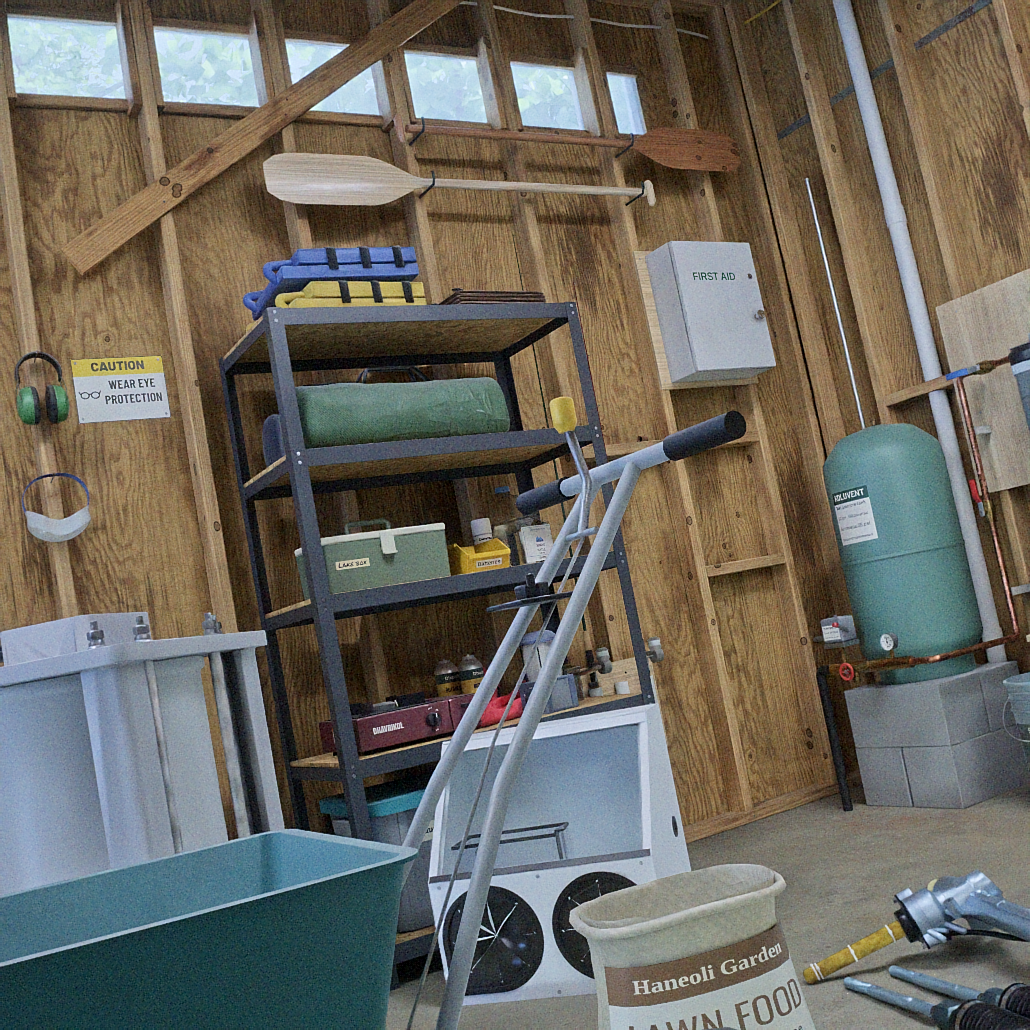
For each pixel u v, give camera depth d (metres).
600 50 4.146
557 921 2.405
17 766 1.584
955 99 3.760
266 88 3.452
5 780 1.591
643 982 1.532
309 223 3.534
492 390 3.181
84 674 1.533
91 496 3.064
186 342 3.179
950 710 3.446
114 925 1.155
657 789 2.536
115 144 3.273
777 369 4.401
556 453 3.465
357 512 3.339
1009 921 1.993
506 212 3.909
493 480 3.689
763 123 4.434
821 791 4.008
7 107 3.048
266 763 1.862
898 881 2.770
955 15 3.719
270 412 3.359
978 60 3.668
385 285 3.066
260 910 0.896
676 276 3.909
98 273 3.182
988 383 3.659
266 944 0.899
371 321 2.974
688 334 3.890
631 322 4.079
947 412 3.872
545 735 2.652
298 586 3.304
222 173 3.421
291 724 3.120
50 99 3.177
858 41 4.015
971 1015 1.698
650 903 1.727
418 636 3.460
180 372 3.190
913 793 3.560
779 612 4.181
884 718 3.631
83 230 3.182
